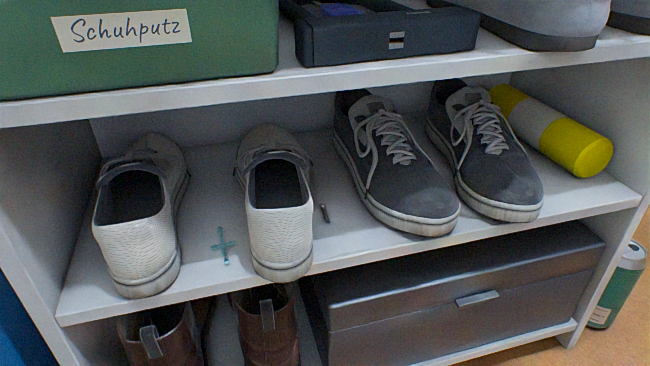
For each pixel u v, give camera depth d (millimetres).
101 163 601
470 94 569
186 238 470
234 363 618
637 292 812
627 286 674
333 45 332
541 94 673
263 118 664
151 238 374
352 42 335
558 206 517
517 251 572
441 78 359
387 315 532
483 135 535
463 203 523
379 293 512
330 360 553
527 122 618
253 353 496
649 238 939
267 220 378
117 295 403
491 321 609
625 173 553
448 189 467
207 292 418
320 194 539
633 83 523
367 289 517
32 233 369
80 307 392
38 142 410
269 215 376
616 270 665
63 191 452
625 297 692
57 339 396
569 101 622
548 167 591
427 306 545
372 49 343
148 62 293
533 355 701
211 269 431
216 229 483
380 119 525
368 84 344
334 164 598
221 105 634
